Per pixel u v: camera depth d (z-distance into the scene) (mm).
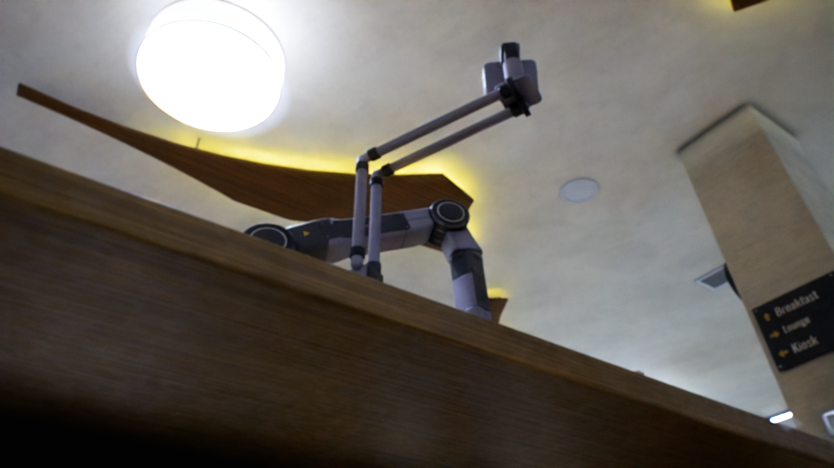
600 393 715
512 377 680
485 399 723
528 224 3803
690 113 3137
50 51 2806
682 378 5490
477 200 3626
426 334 605
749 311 2672
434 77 2944
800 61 2901
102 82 2941
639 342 4973
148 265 511
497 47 2820
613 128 3208
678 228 3853
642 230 3863
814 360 2382
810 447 909
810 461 906
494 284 4305
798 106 3111
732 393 5748
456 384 692
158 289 538
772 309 2576
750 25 2750
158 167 3383
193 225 519
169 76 2423
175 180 3463
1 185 446
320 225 1167
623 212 3727
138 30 2729
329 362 647
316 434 800
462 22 2719
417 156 1080
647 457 884
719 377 5485
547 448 850
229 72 2412
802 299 2490
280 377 672
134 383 679
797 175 2833
